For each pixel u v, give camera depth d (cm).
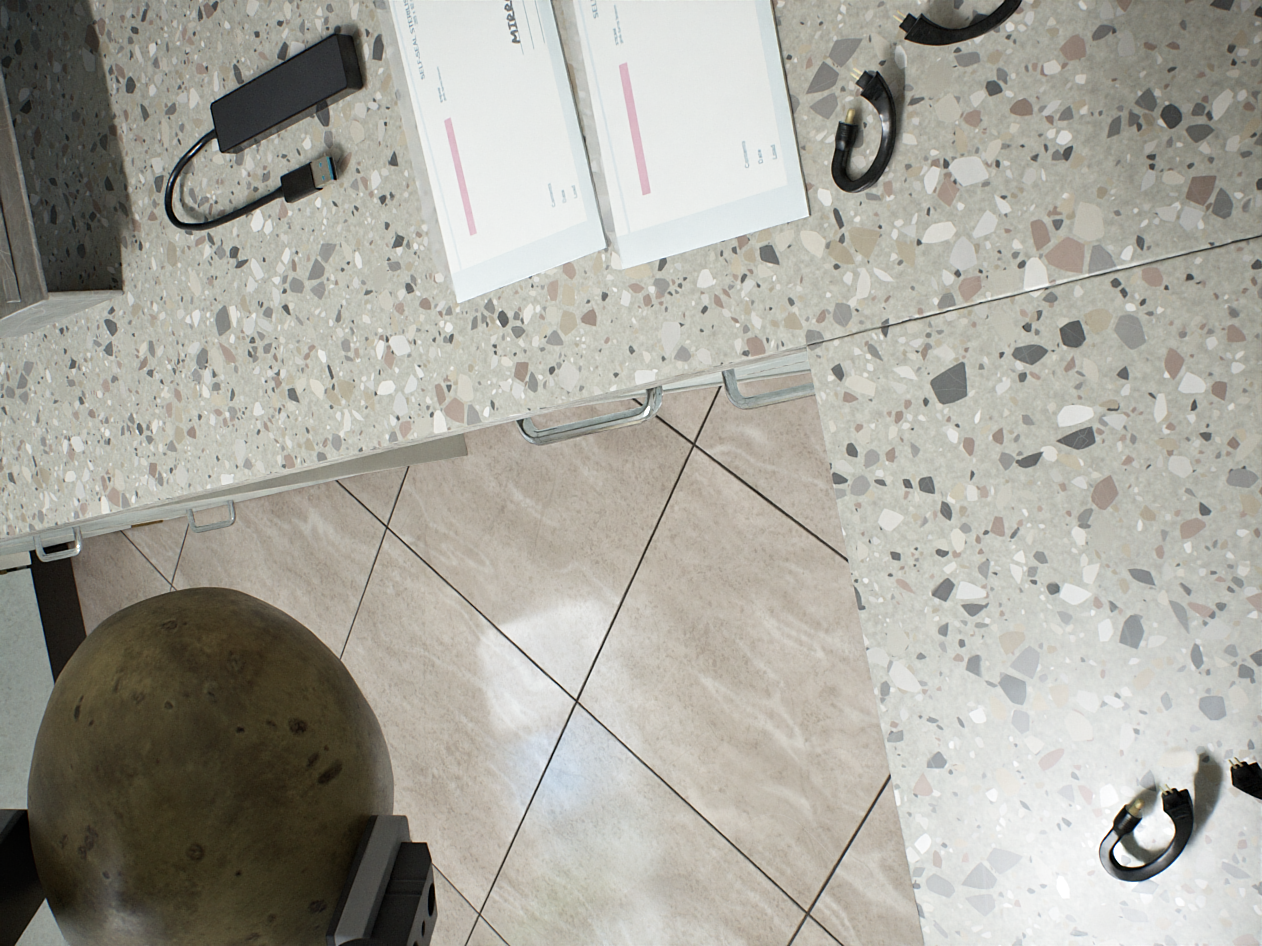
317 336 72.1
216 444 78.6
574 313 61.4
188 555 239.3
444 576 201.2
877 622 54.2
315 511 216.9
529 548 190.2
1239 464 45.2
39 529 91.7
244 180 74.0
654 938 185.9
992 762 52.0
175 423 80.7
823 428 54.5
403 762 212.2
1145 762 48.5
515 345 63.8
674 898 182.8
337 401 71.8
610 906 190.0
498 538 193.6
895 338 52.1
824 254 53.4
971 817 52.8
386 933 25.9
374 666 213.3
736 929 177.2
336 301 70.8
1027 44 47.6
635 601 180.1
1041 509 49.5
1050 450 49.0
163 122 77.6
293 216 71.9
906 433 52.3
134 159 79.7
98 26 80.1
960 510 51.4
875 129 51.4
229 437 77.7
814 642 164.3
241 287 75.3
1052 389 48.7
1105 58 46.1
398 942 25.7
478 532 195.8
